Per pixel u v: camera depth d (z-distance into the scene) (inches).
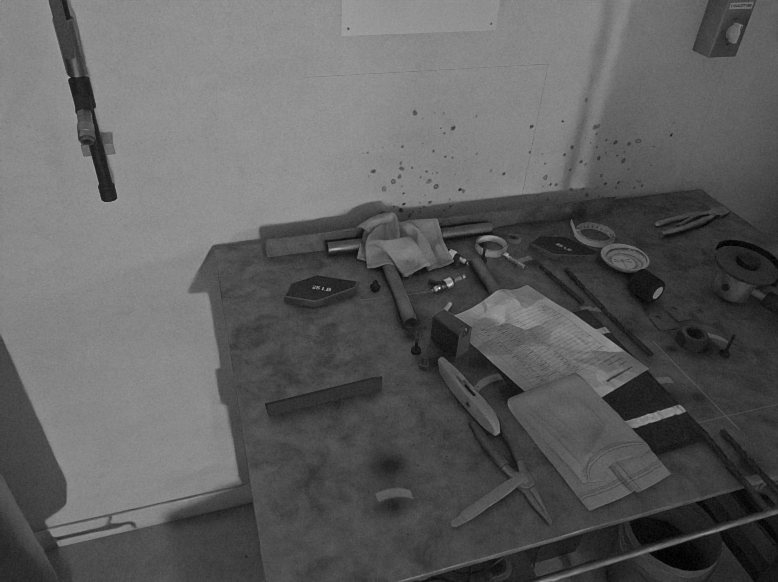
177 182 46.51
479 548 30.67
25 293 48.24
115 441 60.34
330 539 30.67
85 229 46.58
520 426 36.92
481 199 55.89
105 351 53.70
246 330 42.41
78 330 51.64
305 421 36.43
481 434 35.68
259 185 48.64
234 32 41.44
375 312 44.59
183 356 56.56
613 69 51.85
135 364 55.49
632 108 54.82
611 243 52.88
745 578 67.58
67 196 44.69
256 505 31.94
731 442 36.48
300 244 49.52
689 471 34.95
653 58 52.37
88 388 55.54
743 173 63.92
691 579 57.77
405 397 38.30
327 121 47.11
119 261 48.98
